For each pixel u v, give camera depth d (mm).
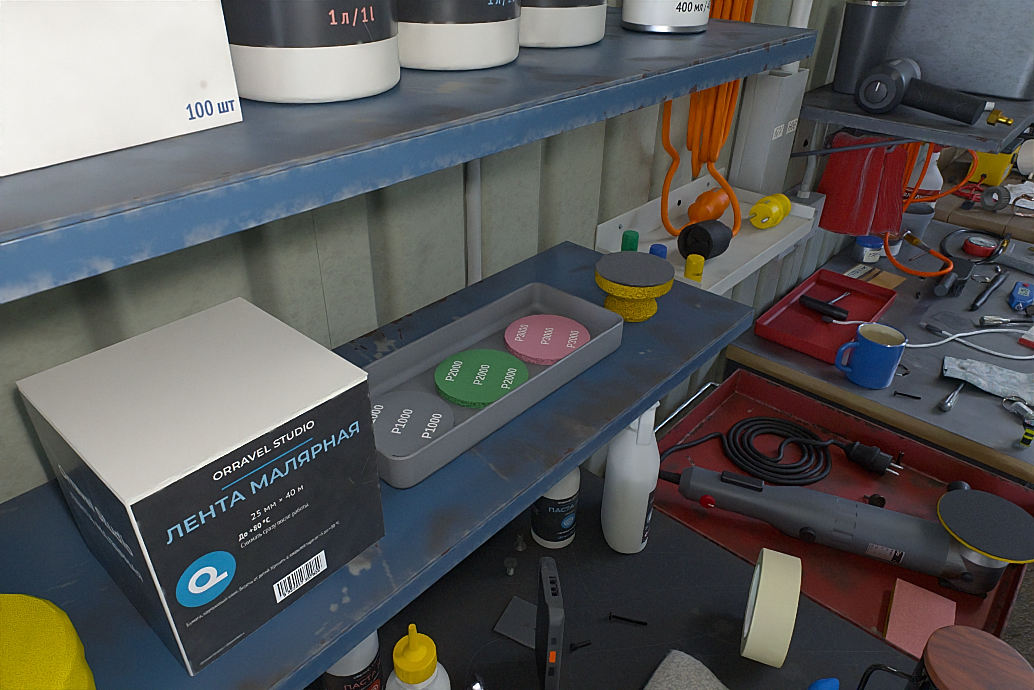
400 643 582
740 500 1013
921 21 1198
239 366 366
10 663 303
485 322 618
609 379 571
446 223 664
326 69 306
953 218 1947
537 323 627
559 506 827
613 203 879
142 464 301
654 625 777
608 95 372
